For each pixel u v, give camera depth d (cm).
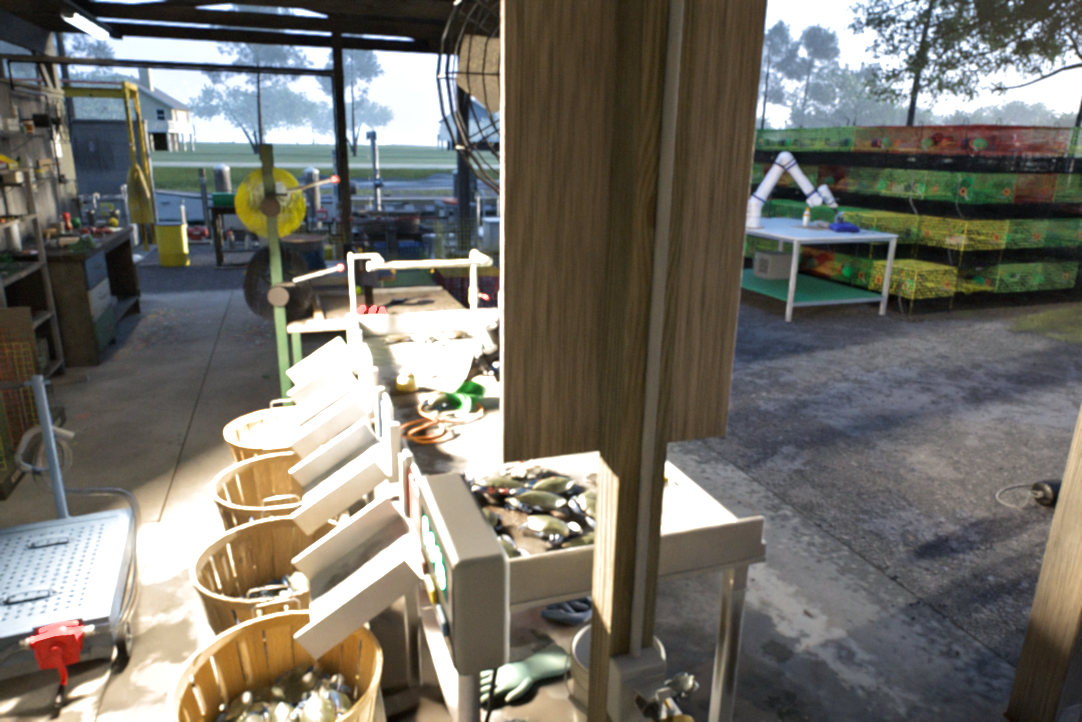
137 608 278.8
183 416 471.4
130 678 242.3
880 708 235.9
